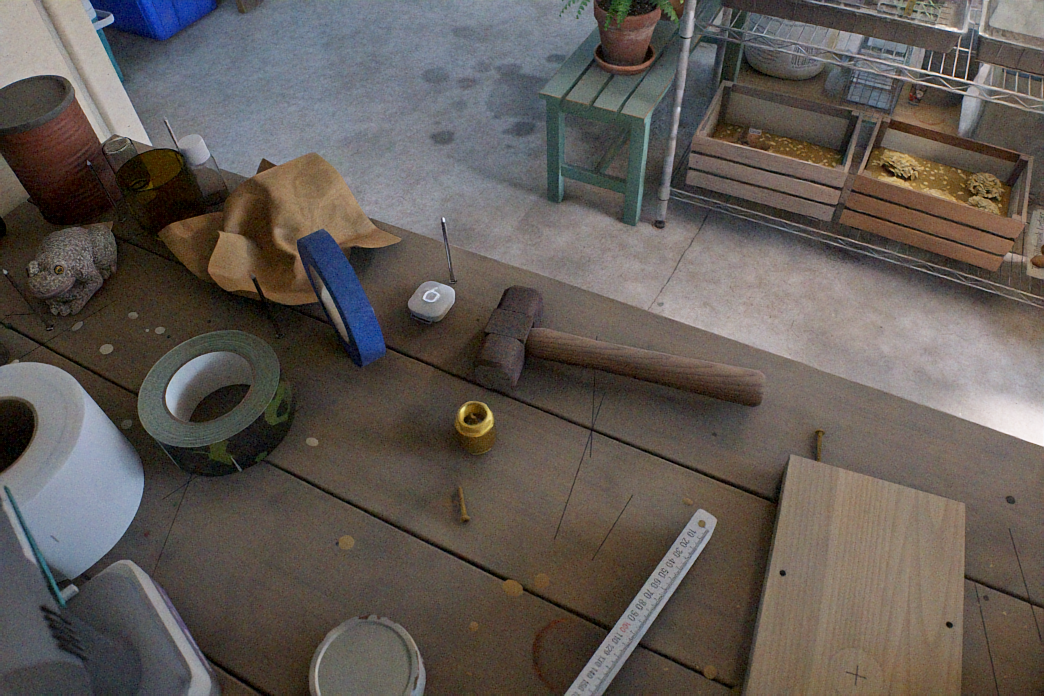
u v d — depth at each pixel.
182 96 2.697
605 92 1.867
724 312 1.898
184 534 0.584
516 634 0.524
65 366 0.703
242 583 0.556
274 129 2.522
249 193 0.756
